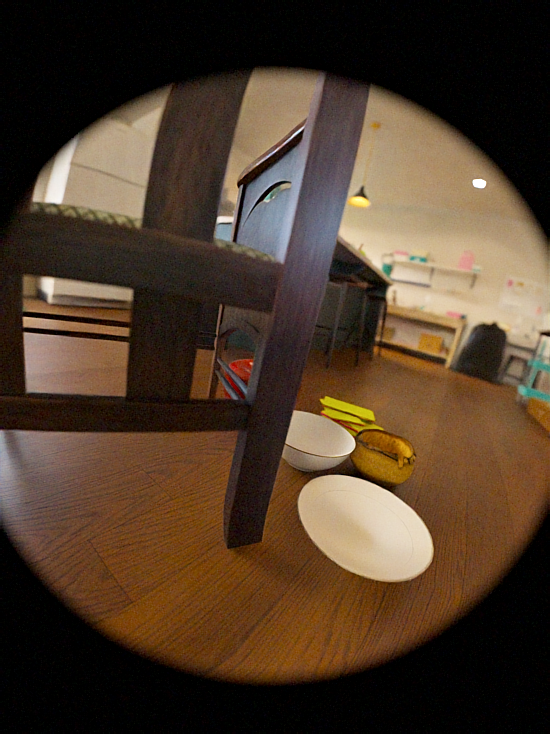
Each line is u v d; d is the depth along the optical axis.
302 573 0.396
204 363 1.407
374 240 4.993
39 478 0.444
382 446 0.763
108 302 2.523
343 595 0.369
